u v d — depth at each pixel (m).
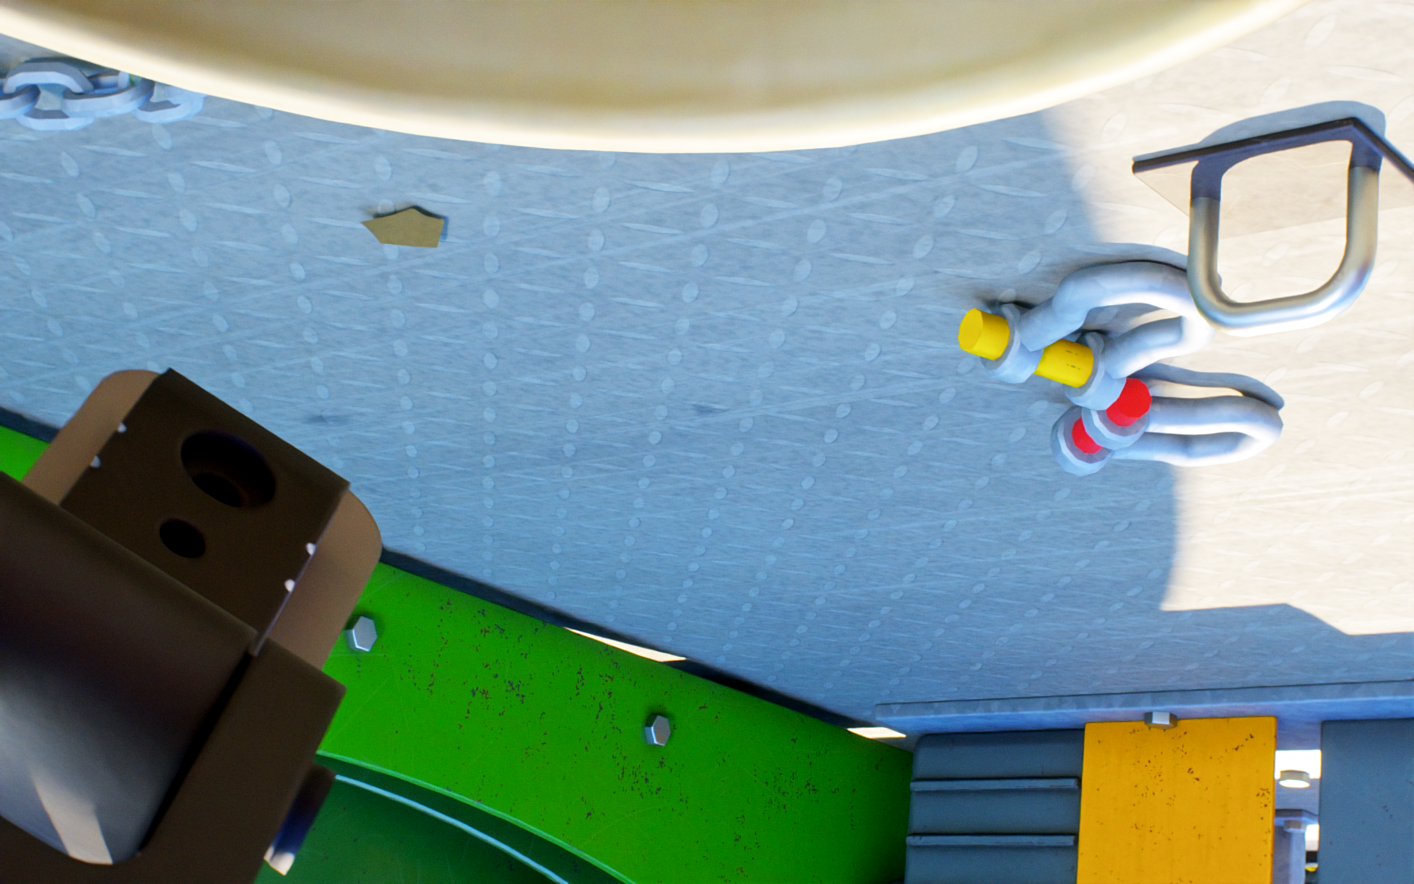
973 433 1.208
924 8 0.332
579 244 1.021
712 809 1.804
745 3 0.346
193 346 1.217
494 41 0.353
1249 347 1.048
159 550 0.141
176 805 0.099
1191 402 1.096
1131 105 0.835
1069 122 0.853
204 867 0.097
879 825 1.967
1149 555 1.390
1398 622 1.471
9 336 1.236
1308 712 1.687
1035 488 1.287
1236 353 1.057
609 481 1.369
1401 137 0.835
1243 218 0.903
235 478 0.152
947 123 0.331
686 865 1.774
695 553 1.506
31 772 0.108
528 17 0.353
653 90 0.348
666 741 1.758
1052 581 1.471
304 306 1.138
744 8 0.346
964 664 1.725
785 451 1.275
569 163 0.939
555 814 1.671
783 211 0.961
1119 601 1.500
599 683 1.719
